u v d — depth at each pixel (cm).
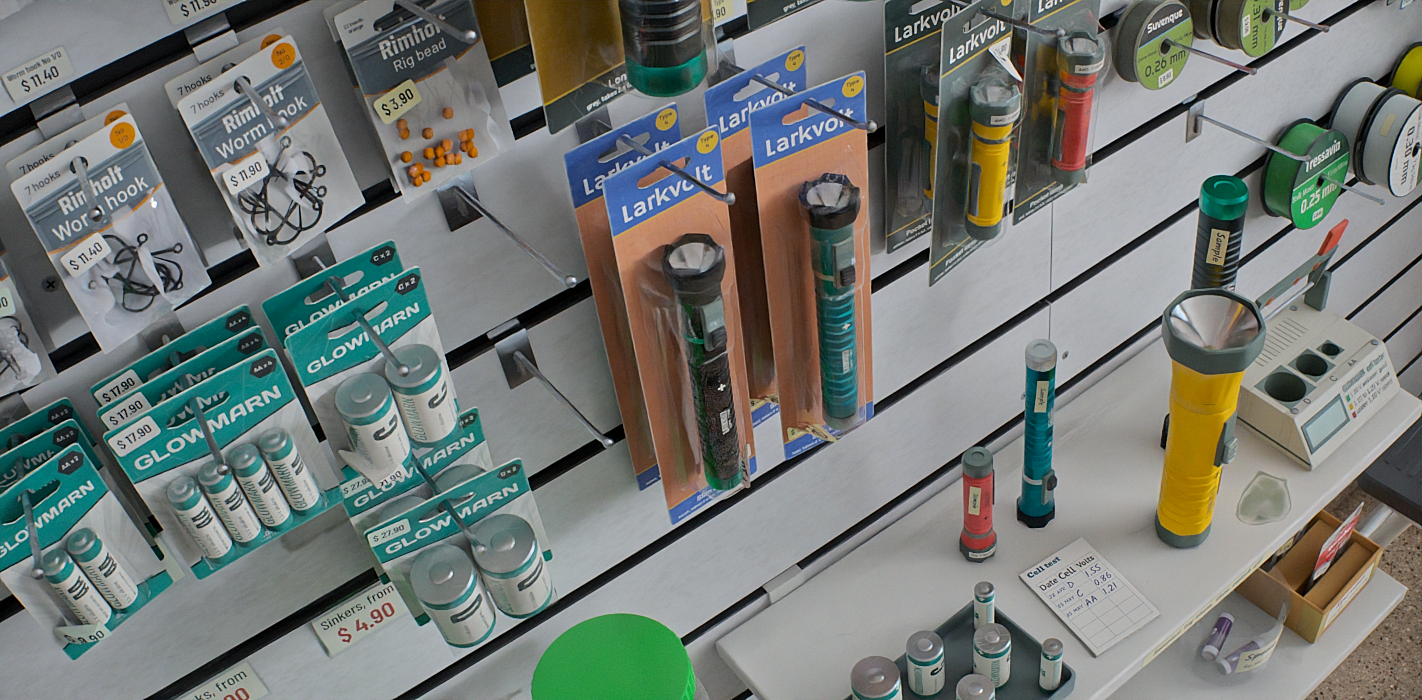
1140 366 105.8
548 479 73.4
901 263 84.6
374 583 69.1
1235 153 101.7
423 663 74.7
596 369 71.2
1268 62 98.0
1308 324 100.6
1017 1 72.7
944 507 97.3
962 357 92.4
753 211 68.4
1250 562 88.5
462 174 59.4
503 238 62.9
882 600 91.4
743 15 64.7
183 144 50.4
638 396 71.9
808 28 67.8
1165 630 85.3
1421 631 152.0
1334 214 119.8
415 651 73.8
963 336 90.8
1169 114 93.7
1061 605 88.2
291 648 67.8
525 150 61.1
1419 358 159.7
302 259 56.5
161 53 49.0
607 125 61.3
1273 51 100.1
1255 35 84.1
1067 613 87.5
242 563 63.0
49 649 58.0
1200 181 100.4
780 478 86.3
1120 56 82.6
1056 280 94.5
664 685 73.7
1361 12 103.8
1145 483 95.9
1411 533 164.2
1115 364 106.6
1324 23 103.0
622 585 82.1
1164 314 79.1
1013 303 92.6
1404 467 114.6
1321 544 109.7
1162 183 96.9
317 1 50.8
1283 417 93.8
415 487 64.1
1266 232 112.2
